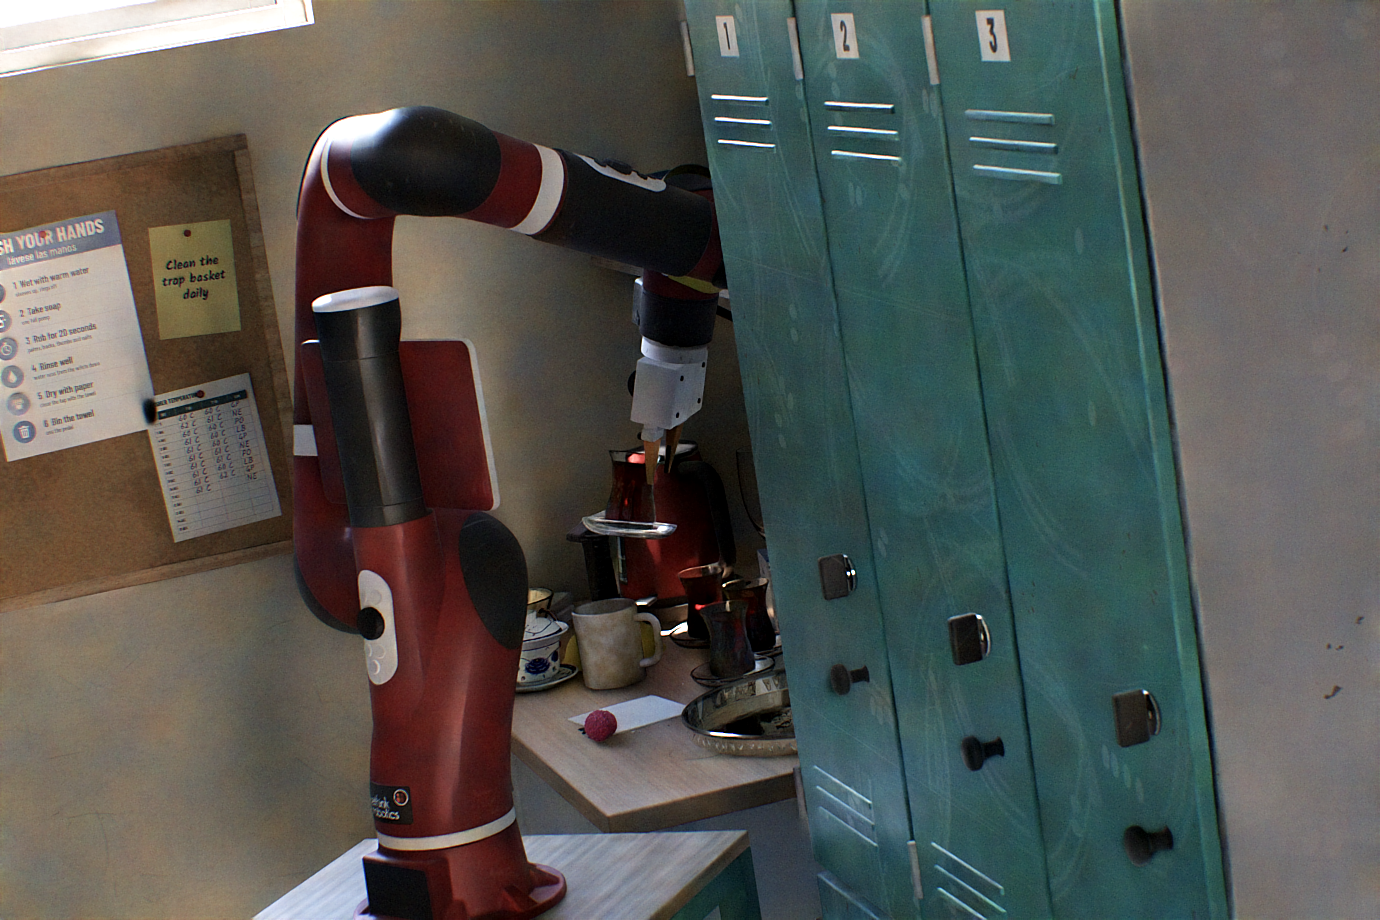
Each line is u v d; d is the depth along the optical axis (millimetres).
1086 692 2254
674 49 4392
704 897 3083
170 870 4320
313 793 4368
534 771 3680
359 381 2953
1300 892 2131
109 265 4169
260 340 4244
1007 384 2284
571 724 3765
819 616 2824
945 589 2495
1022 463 2286
